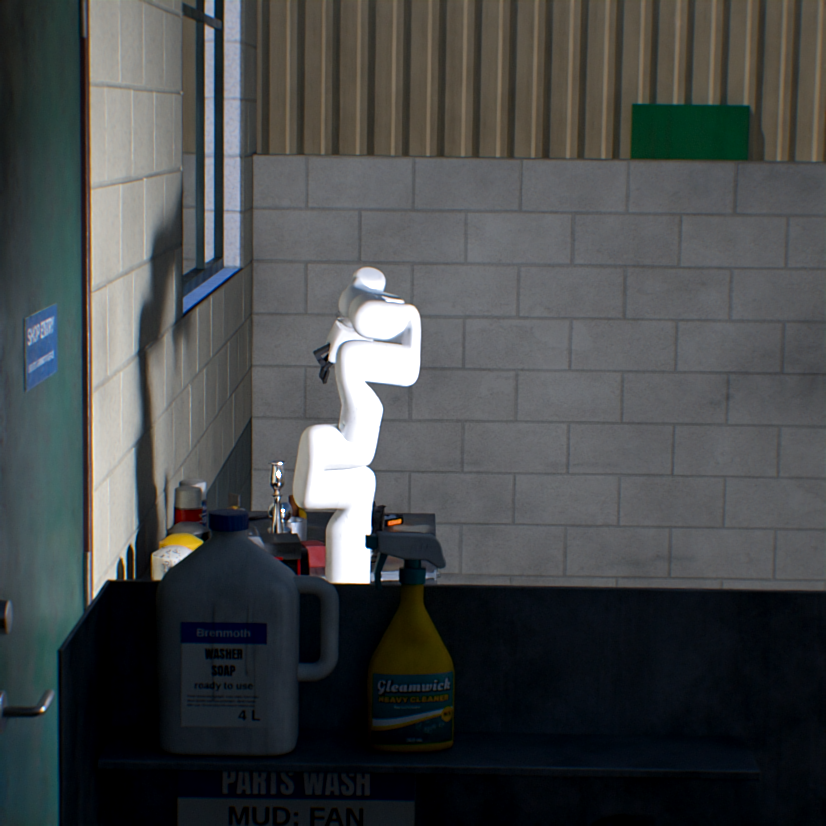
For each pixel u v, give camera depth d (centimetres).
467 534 842.3
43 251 371.5
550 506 840.6
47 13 372.2
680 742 273.9
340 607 274.8
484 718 276.8
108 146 447.4
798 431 836.1
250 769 262.5
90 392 418.6
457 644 275.4
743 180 822.3
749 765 264.6
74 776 248.5
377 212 824.5
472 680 276.1
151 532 529.2
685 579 844.8
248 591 261.2
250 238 817.3
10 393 343.6
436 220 824.9
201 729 263.5
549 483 839.3
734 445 837.0
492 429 836.4
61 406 392.5
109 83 449.7
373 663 266.3
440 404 834.9
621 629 275.1
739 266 827.1
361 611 274.8
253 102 823.9
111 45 449.1
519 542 842.7
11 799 350.4
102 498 446.1
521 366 832.8
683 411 835.1
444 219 824.8
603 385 833.7
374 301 462.6
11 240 342.5
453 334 831.0
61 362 391.8
